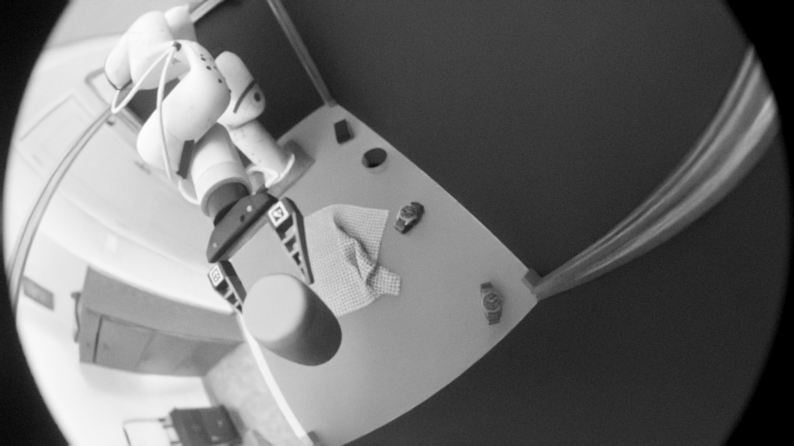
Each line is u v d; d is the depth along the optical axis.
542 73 0.141
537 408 0.097
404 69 0.305
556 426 0.067
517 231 0.362
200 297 1.153
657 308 0.064
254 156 0.570
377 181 0.590
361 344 0.426
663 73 0.050
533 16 0.105
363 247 0.515
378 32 0.273
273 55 0.564
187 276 1.143
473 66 0.200
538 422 0.083
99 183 0.554
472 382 0.262
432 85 0.284
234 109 0.408
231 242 0.215
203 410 0.784
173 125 0.153
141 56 0.108
